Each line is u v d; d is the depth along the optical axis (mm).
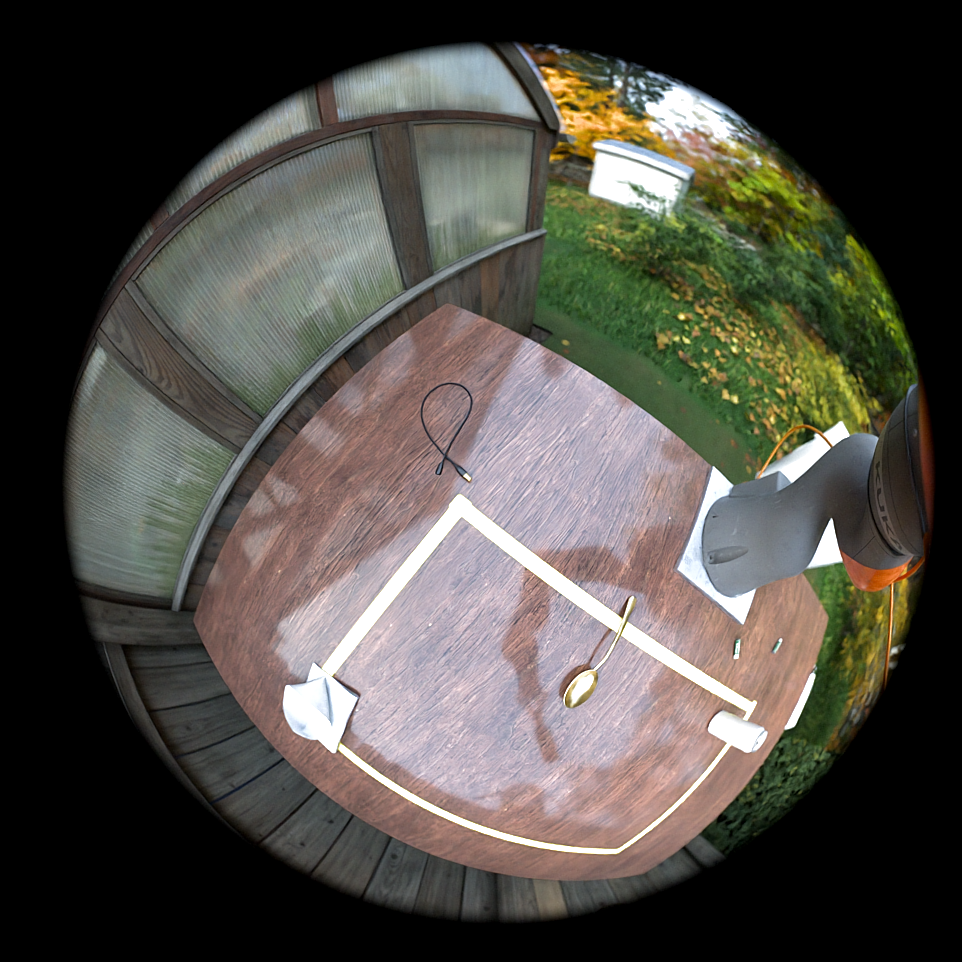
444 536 455
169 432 253
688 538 448
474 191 526
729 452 1415
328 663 362
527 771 300
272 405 527
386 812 224
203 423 342
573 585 431
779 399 1680
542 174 599
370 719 329
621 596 424
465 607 416
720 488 478
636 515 474
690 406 1522
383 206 385
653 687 358
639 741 313
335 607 402
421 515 466
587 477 497
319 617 393
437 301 801
